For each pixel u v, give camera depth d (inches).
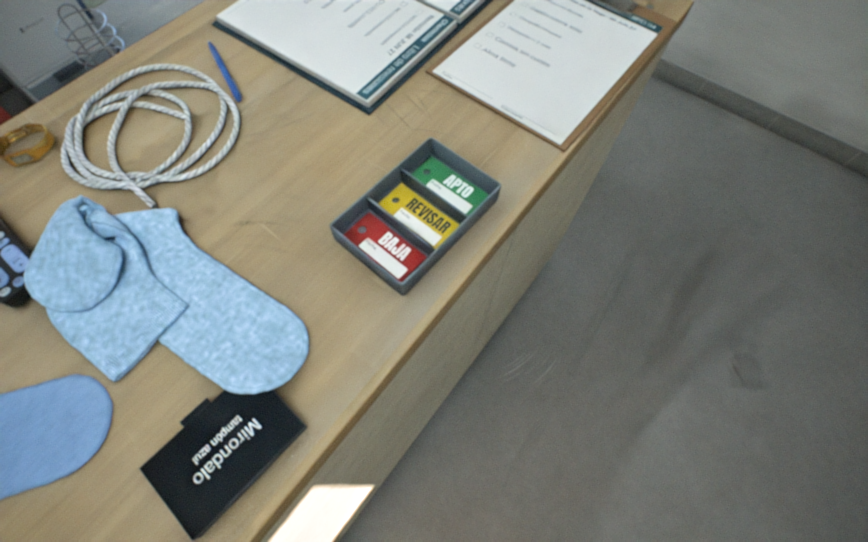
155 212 19.47
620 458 48.41
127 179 20.22
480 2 26.91
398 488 46.89
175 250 18.92
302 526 21.36
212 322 17.68
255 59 24.95
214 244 19.57
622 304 56.58
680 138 69.22
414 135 22.52
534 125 22.63
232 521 14.80
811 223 62.33
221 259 19.24
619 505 46.36
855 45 56.48
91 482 15.29
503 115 23.01
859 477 47.76
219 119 22.46
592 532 45.24
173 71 24.46
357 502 35.46
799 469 48.06
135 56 24.97
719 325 55.41
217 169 21.44
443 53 25.31
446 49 25.46
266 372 16.30
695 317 55.86
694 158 67.44
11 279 17.82
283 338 17.38
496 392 51.48
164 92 23.28
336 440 16.39
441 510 46.01
